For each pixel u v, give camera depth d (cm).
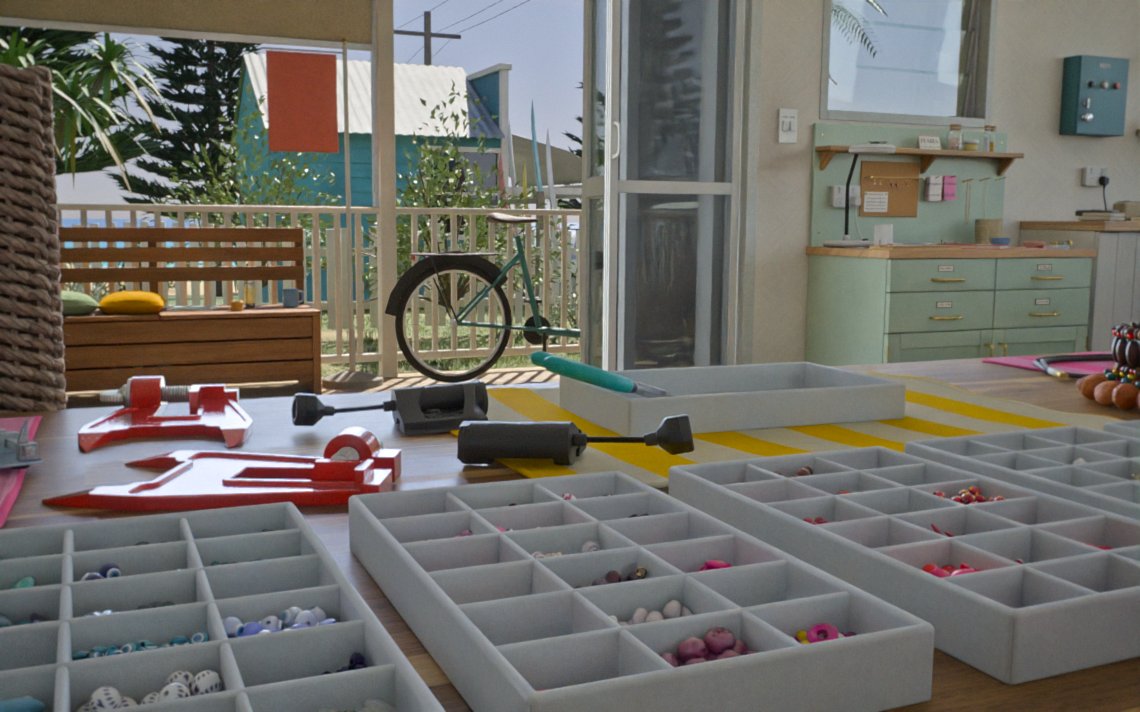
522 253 596.6
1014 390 90.2
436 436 69.1
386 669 28.2
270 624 32.6
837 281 374.3
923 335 357.8
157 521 41.8
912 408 80.3
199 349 520.6
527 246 639.6
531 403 81.1
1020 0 414.9
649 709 27.5
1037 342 378.9
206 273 557.8
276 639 30.4
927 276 355.5
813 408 73.2
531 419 74.6
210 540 39.4
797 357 392.8
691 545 39.7
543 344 602.7
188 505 51.2
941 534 43.0
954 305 361.6
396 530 42.3
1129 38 440.0
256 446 65.6
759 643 31.7
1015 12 414.6
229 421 70.8
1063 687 32.4
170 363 516.0
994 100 415.5
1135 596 34.3
